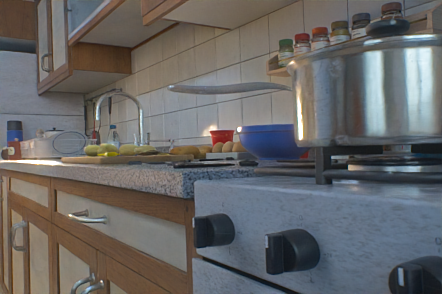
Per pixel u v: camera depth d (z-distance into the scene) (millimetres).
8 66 2700
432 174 295
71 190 981
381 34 430
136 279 658
